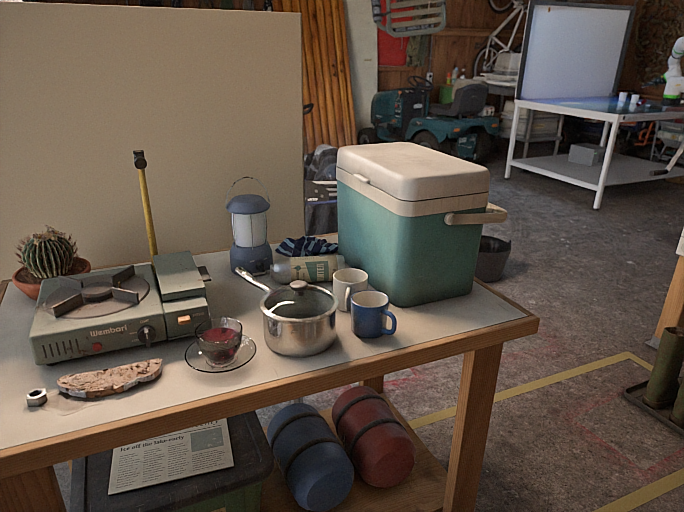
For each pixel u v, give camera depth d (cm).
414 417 207.2
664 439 197.7
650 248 385.0
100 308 100.4
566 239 400.2
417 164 116.9
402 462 144.7
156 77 133.0
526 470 182.2
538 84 547.9
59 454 78.4
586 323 279.5
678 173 516.6
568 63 554.1
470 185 111.8
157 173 142.4
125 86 130.9
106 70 127.8
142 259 150.0
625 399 219.8
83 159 133.4
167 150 141.2
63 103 126.7
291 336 97.3
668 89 465.9
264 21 138.7
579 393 223.1
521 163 549.4
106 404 85.9
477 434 130.9
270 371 95.2
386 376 232.3
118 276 110.3
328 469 134.3
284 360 98.6
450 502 139.1
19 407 84.9
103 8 122.6
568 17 530.7
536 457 188.1
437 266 117.3
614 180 485.5
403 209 108.1
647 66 687.2
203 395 88.5
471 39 734.9
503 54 611.0
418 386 225.9
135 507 112.1
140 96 133.2
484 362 120.8
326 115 627.6
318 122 623.5
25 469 77.0
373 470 141.6
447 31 712.0
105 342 96.8
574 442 195.5
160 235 149.5
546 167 532.7
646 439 197.6
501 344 120.9
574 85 569.8
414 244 111.7
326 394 219.8
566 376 234.3
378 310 103.2
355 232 132.2
